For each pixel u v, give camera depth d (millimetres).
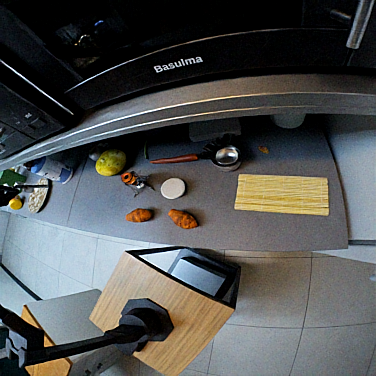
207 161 509
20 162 359
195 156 499
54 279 1626
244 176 442
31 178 911
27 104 157
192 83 179
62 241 1798
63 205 665
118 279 559
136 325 394
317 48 95
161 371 354
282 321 848
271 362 706
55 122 204
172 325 430
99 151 639
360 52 82
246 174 444
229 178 465
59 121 207
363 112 124
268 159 448
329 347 620
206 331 396
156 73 155
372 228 247
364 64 92
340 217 327
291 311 861
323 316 759
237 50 119
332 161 381
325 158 392
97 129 219
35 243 2000
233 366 769
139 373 896
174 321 438
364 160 277
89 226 565
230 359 808
